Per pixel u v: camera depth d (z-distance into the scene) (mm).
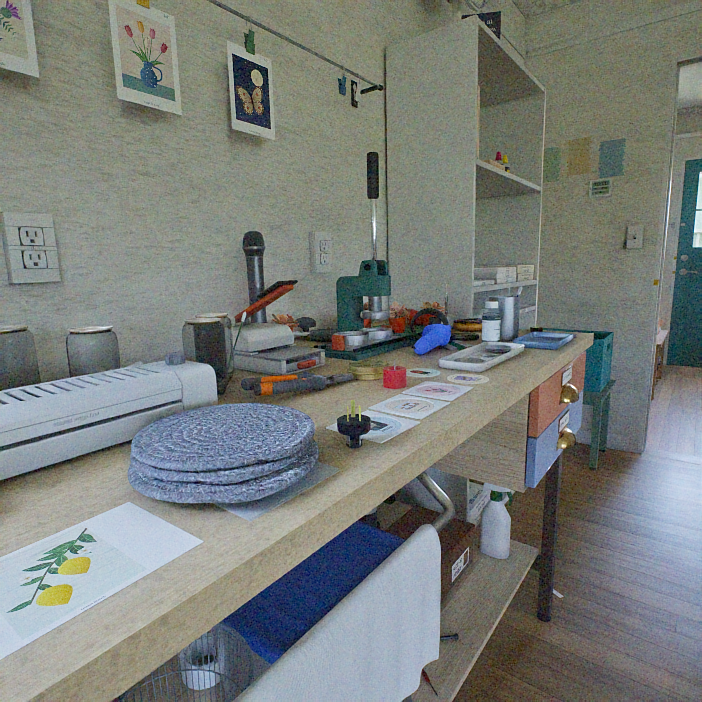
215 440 429
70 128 806
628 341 2489
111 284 889
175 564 297
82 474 436
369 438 506
